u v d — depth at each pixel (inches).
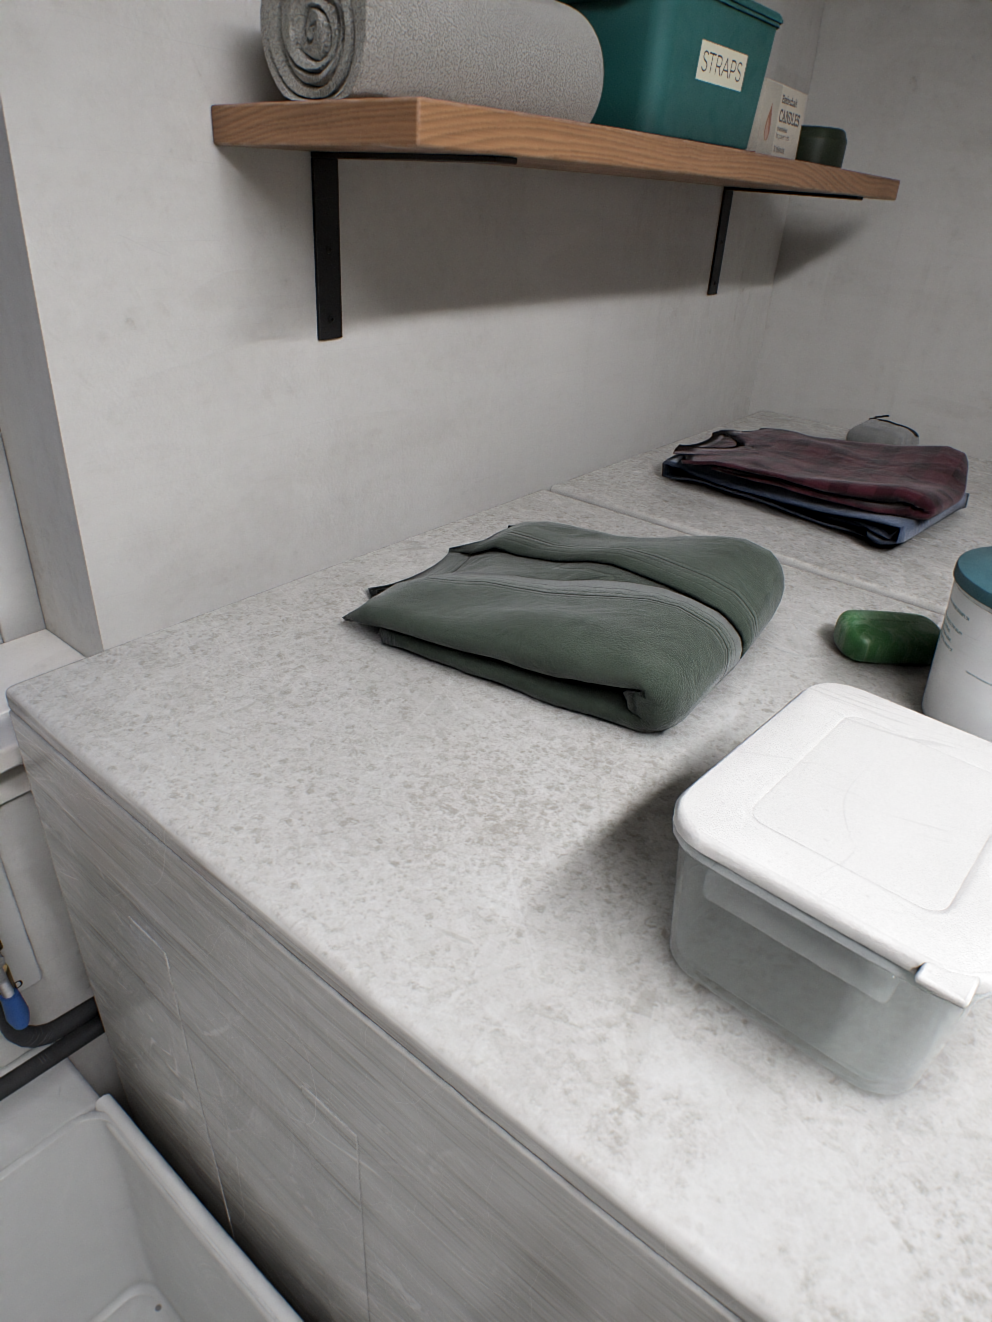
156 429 28.99
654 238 48.55
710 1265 12.02
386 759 22.26
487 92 25.99
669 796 21.50
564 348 45.68
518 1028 15.36
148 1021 27.28
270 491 33.85
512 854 19.37
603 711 24.01
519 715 24.40
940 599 33.17
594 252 44.61
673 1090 14.41
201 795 20.59
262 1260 29.98
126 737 22.48
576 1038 15.23
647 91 30.80
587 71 28.85
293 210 29.92
